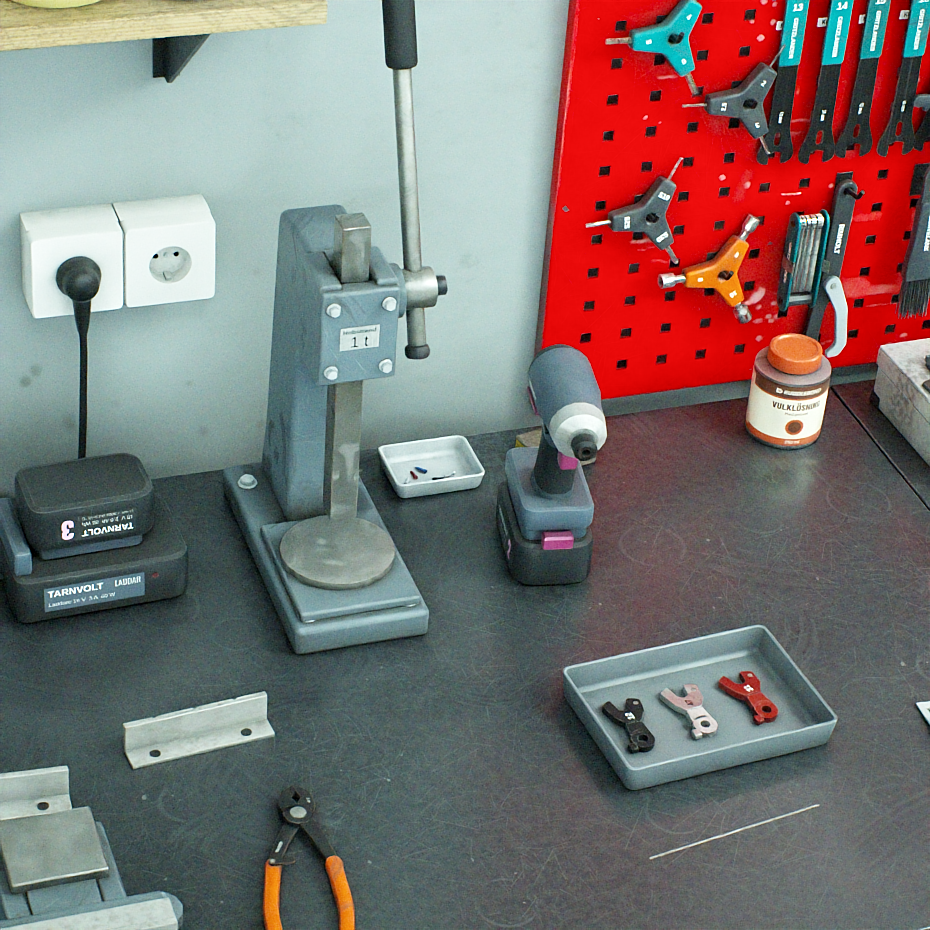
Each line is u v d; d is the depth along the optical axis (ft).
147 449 7.953
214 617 7.350
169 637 7.262
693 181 7.964
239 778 6.792
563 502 7.463
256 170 7.491
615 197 7.902
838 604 7.595
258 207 7.567
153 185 7.406
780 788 6.900
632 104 7.719
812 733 6.990
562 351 7.296
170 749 6.850
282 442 7.485
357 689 7.127
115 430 7.871
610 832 6.713
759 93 7.768
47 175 7.273
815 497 8.047
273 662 7.200
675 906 6.502
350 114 7.484
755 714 7.107
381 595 7.276
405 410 8.198
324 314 6.774
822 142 7.979
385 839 6.635
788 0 7.645
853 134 8.062
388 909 6.426
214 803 6.706
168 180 7.413
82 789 6.717
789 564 7.745
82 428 7.531
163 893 5.815
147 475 7.297
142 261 7.352
